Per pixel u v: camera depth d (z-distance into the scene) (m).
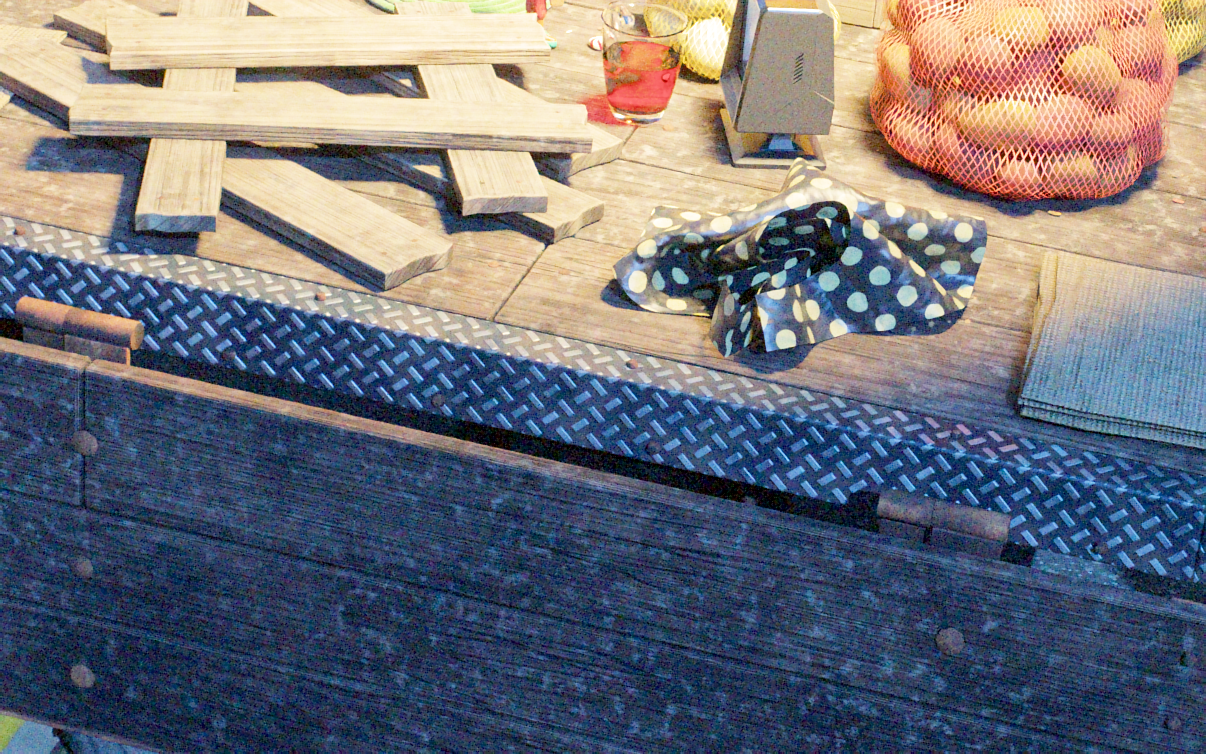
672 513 1.880
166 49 2.241
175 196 2.028
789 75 2.252
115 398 1.948
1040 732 1.890
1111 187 2.301
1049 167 2.260
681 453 1.949
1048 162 2.261
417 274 2.033
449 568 1.943
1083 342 2.029
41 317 1.964
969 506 1.869
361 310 1.976
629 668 1.943
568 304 2.023
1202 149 2.453
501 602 1.946
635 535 1.895
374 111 2.178
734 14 2.338
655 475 3.276
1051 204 2.301
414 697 2.001
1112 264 2.162
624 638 1.935
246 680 2.028
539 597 1.936
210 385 1.945
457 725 2.000
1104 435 1.939
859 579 1.868
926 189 2.298
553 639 1.947
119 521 1.994
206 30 2.289
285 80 2.299
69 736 2.412
